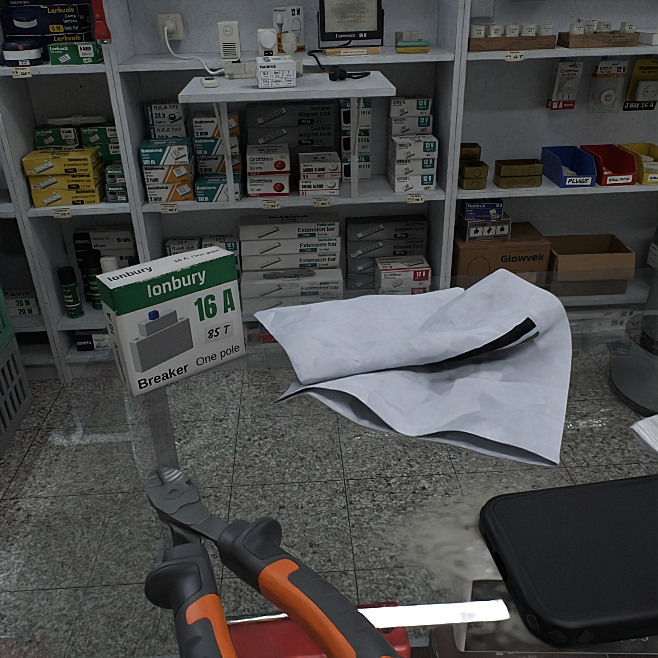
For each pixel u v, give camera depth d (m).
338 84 1.560
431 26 1.931
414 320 0.492
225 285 0.424
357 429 1.922
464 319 0.442
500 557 0.284
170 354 0.418
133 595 1.424
